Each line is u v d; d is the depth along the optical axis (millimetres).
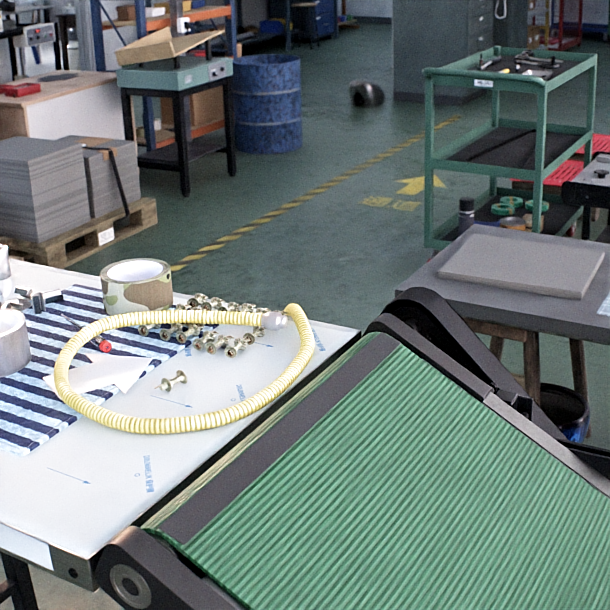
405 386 1127
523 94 7741
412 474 1014
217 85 5258
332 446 997
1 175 4128
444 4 7056
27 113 4789
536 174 3602
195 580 797
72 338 1193
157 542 811
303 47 10600
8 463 977
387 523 943
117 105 5402
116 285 1296
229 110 5395
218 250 4379
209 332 1233
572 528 1051
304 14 10759
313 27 10764
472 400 1160
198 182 5465
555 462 1132
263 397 1070
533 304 2157
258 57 6214
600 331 2036
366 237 4489
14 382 1142
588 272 2278
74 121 5111
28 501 912
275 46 10750
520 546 994
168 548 820
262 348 1222
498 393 1213
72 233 4271
